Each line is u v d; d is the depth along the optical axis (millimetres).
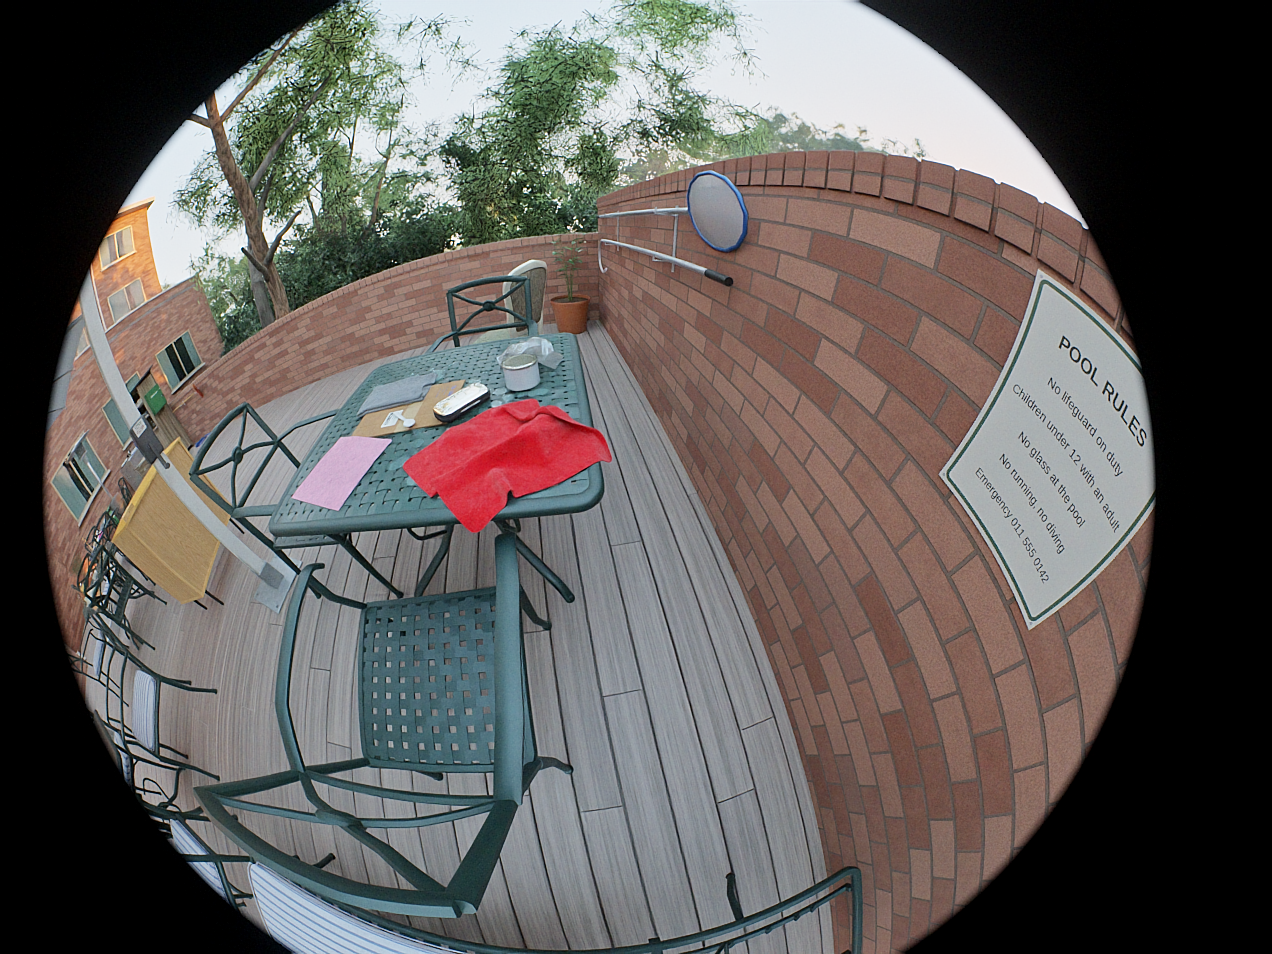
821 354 596
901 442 424
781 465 850
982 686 182
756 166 498
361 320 2648
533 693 922
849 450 574
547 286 2967
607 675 969
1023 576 153
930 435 351
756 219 626
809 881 295
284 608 1019
